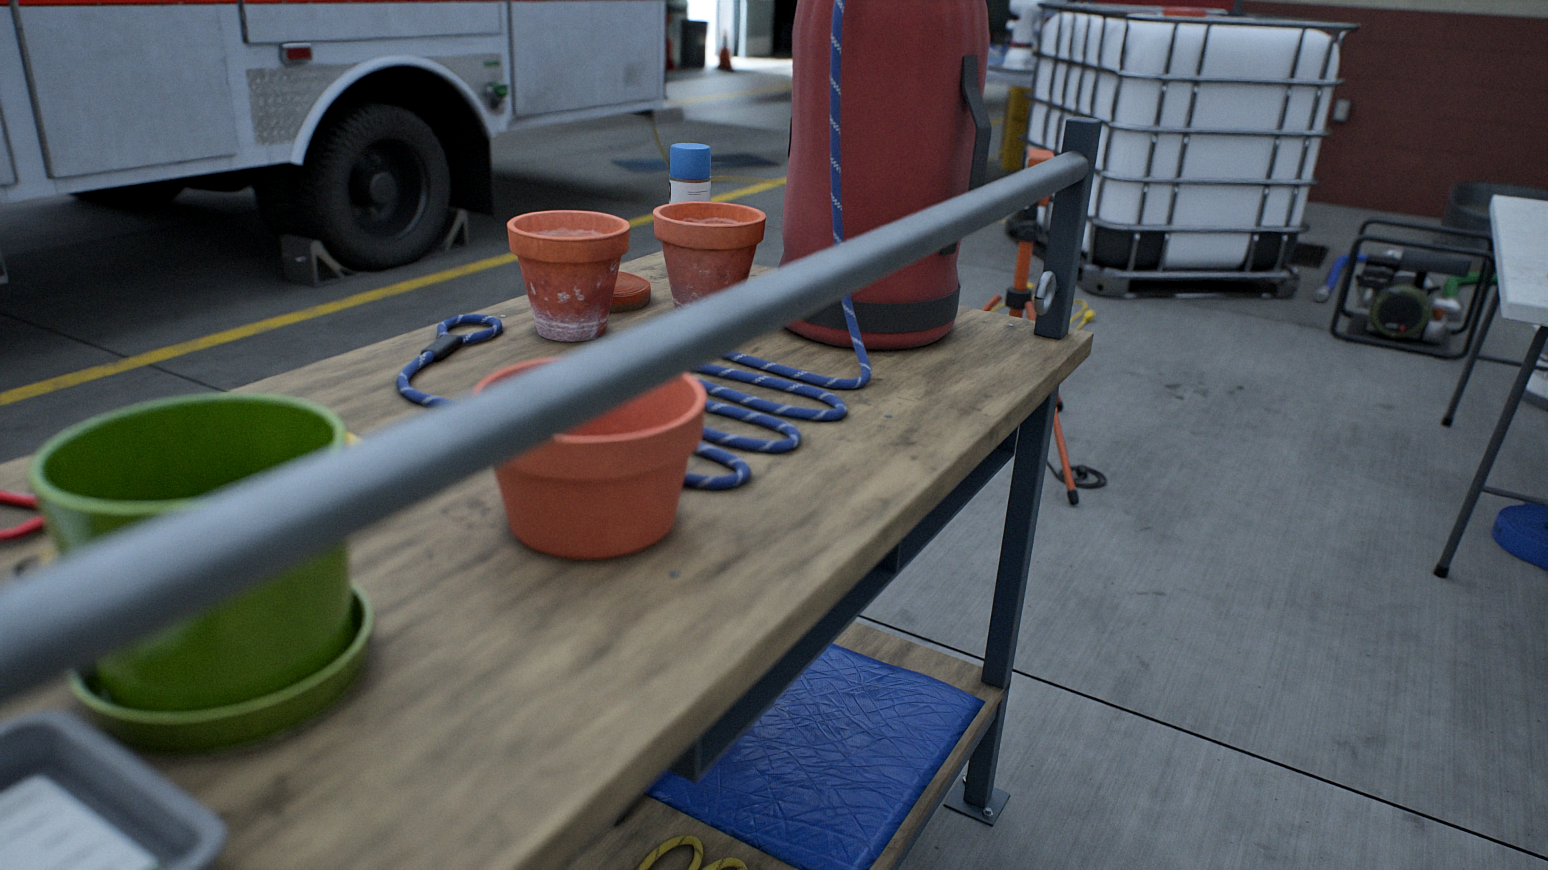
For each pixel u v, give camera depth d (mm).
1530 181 6651
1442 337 4498
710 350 722
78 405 3282
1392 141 6947
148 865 593
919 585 2564
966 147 1411
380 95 5145
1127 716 2149
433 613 845
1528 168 6635
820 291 843
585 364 627
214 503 451
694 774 954
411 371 1286
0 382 3414
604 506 898
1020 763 2007
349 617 762
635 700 759
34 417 3188
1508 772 2050
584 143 8057
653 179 6925
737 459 1099
